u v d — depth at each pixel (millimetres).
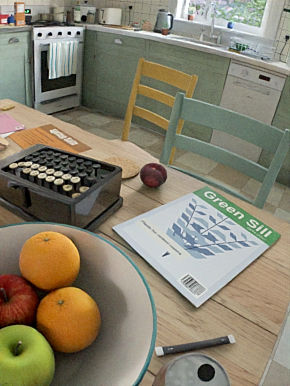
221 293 431
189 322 384
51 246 323
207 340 357
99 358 305
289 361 1081
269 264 494
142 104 2722
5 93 2327
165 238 511
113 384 261
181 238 516
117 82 2783
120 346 306
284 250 530
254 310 410
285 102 1980
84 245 380
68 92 2884
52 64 2469
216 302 418
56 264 316
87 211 471
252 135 804
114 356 298
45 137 784
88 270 381
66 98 2870
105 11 2727
